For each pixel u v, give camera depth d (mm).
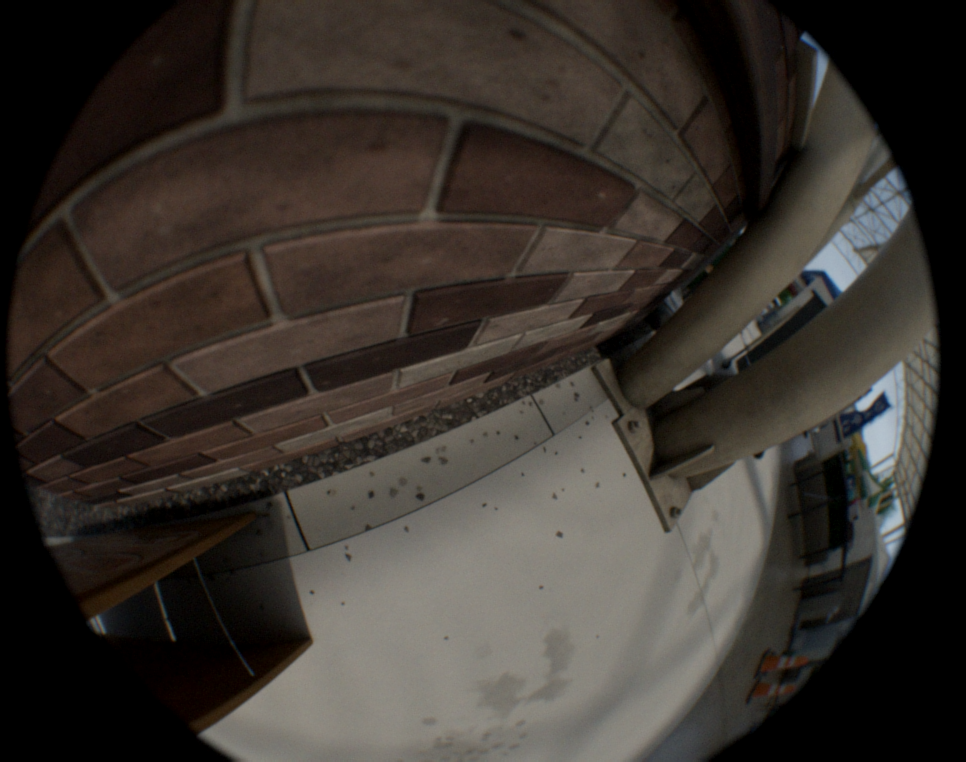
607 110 97
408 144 88
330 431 348
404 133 82
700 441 532
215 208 62
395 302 182
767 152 102
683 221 275
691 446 558
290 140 61
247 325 122
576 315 415
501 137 101
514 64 65
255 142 52
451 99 76
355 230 118
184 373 111
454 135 95
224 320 108
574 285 305
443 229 143
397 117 75
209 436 184
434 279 181
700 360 529
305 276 121
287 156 65
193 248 66
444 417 566
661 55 55
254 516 316
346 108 63
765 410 361
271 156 61
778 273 289
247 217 75
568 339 537
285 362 171
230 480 336
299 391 216
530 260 215
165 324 78
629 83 81
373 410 356
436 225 141
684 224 285
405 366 292
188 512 258
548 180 139
